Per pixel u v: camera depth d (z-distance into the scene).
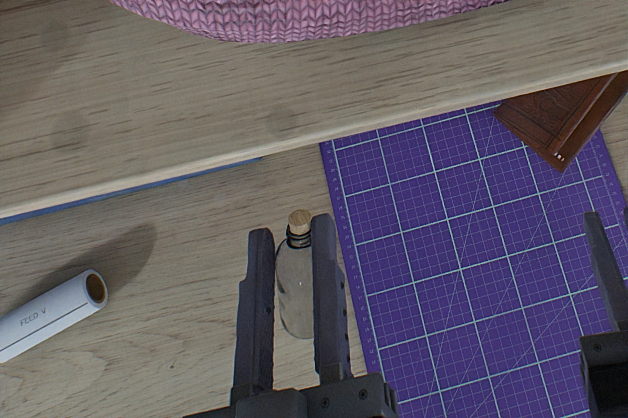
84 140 0.208
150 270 0.646
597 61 0.208
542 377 0.596
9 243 0.661
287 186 0.665
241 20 0.174
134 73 0.215
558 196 0.645
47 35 0.221
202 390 0.609
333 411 0.321
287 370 0.611
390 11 0.195
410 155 0.665
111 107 0.211
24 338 0.594
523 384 0.595
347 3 0.188
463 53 0.211
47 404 0.612
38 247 0.658
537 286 0.620
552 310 0.613
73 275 0.648
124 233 0.658
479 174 0.656
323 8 0.185
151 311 0.633
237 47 0.216
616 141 0.662
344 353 0.359
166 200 0.667
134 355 0.622
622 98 0.665
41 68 0.217
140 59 0.216
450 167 0.660
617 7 0.213
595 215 0.492
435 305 0.619
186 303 0.634
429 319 0.616
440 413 0.591
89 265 0.650
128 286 0.642
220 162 0.210
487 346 0.606
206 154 0.205
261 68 0.213
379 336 0.613
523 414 0.587
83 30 0.220
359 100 0.208
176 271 0.644
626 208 0.496
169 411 0.605
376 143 0.671
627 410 0.364
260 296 0.382
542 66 0.208
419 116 0.214
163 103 0.211
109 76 0.215
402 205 0.650
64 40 0.220
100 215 0.665
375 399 0.321
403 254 0.635
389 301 0.623
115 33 0.220
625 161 0.656
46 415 0.609
